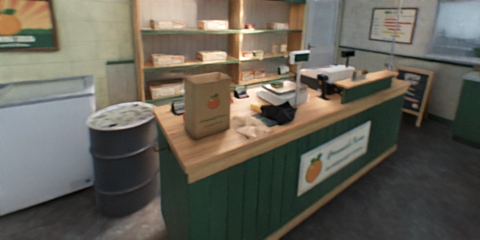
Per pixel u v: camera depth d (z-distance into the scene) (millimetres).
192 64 2513
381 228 1619
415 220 1700
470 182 2146
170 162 1186
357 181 2080
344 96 1608
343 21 4666
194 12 2748
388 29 3935
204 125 1084
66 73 2121
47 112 1586
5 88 1737
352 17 4493
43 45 1981
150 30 2183
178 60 2461
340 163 1736
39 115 1564
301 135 1343
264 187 1246
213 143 1048
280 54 3484
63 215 1613
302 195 1503
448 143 2833
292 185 1408
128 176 1579
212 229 1071
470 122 2737
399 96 2261
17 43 1885
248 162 1132
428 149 2673
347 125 1700
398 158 2465
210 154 964
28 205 1622
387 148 2338
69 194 1795
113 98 2387
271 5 3460
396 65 3875
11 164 1526
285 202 1397
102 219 1593
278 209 1366
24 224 1531
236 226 1168
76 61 2148
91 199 1755
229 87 1142
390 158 2458
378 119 2044
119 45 2338
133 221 1585
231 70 3099
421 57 3570
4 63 1870
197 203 988
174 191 1162
